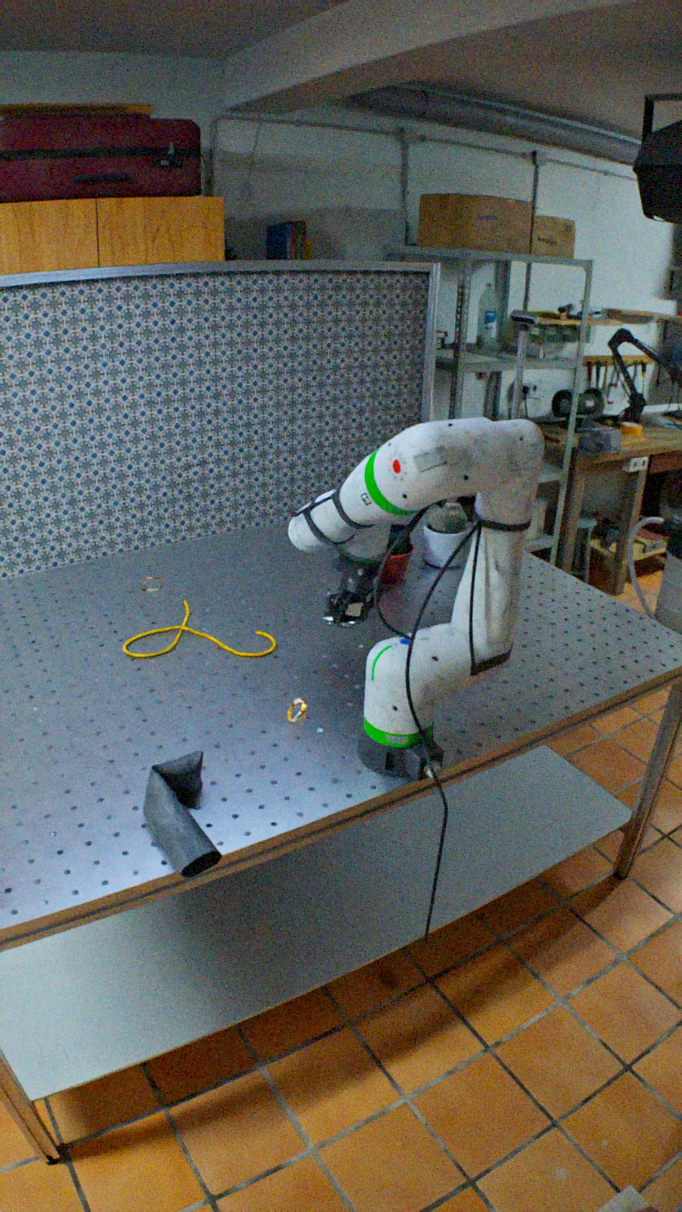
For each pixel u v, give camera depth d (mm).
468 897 1887
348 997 1856
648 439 3667
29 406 1948
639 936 2016
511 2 1270
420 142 2895
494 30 1352
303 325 2269
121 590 2066
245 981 1642
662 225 3839
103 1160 1410
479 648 1382
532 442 1202
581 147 3194
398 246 2924
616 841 2376
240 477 2389
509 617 1362
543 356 3124
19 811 1268
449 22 1431
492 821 2148
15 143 1768
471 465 1132
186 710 1569
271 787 1362
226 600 2025
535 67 2287
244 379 2249
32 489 2052
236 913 1827
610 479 4497
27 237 1842
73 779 1355
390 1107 1572
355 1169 1429
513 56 1551
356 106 2683
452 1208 1340
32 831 1226
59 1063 1409
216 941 1744
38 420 1978
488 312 3219
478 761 1468
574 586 2157
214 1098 1578
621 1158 1418
